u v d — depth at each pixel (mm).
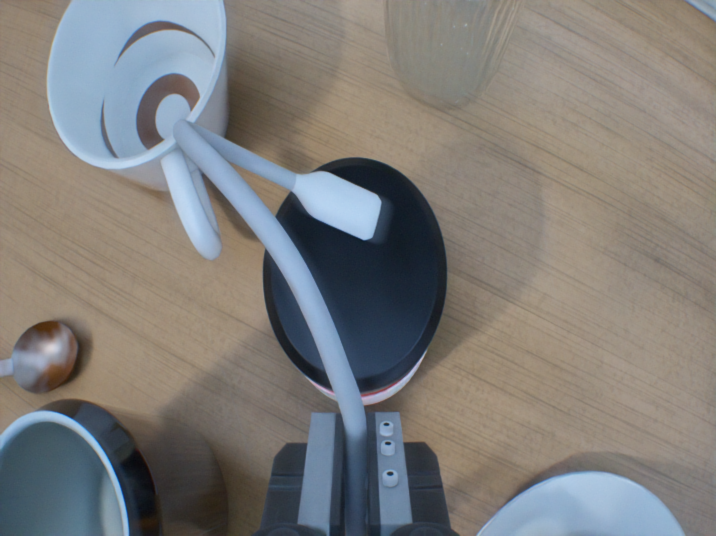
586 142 308
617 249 297
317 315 121
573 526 263
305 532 92
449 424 286
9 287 306
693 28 318
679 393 284
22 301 304
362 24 323
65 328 293
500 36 319
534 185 305
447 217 303
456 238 301
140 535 177
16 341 300
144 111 312
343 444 124
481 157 308
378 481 106
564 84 313
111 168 246
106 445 181
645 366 287
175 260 304
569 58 316
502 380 289
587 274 296
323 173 208
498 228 301
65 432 228
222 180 129
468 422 286
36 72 327
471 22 321
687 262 295
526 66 316
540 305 294
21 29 333
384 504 100
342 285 218
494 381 289
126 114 313
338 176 225
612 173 304
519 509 264
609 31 318
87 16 271
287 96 317
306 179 207
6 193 315
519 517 264
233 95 318
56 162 317
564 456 282
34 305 303
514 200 304
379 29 322
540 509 264
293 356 216
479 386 289
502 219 302
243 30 325
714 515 272
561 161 306
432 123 312
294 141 313
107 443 182
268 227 123
